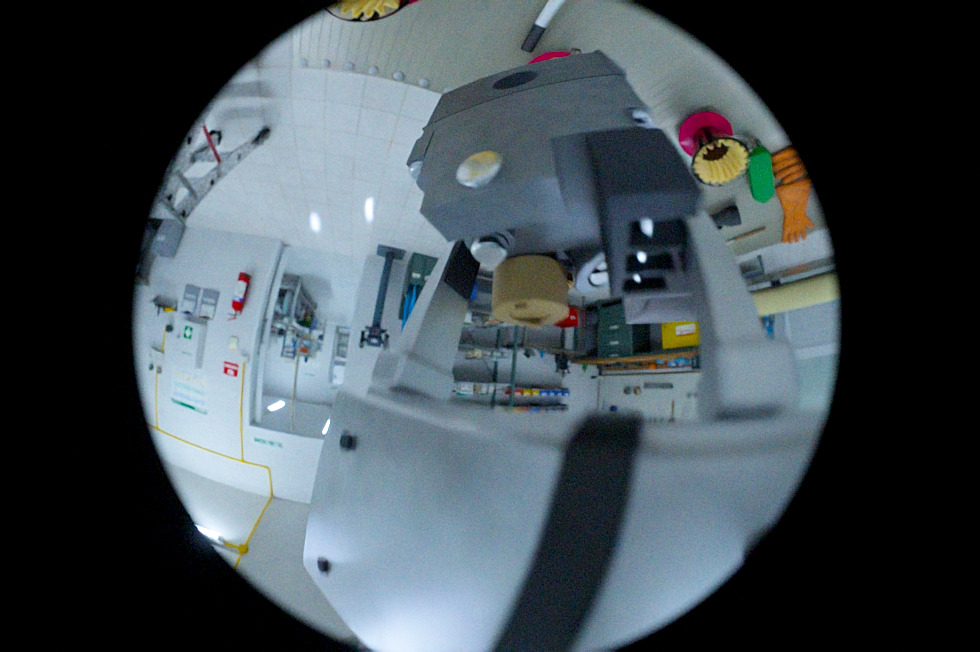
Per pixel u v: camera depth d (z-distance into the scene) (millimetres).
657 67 179
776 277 471
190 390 1442
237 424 1700
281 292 3553
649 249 53
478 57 226
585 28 157
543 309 106
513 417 54
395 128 1057
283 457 1888
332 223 1981
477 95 75
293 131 930
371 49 194
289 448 1945
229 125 683
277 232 2048
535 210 57
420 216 1913
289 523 1416
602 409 3693
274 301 2216
